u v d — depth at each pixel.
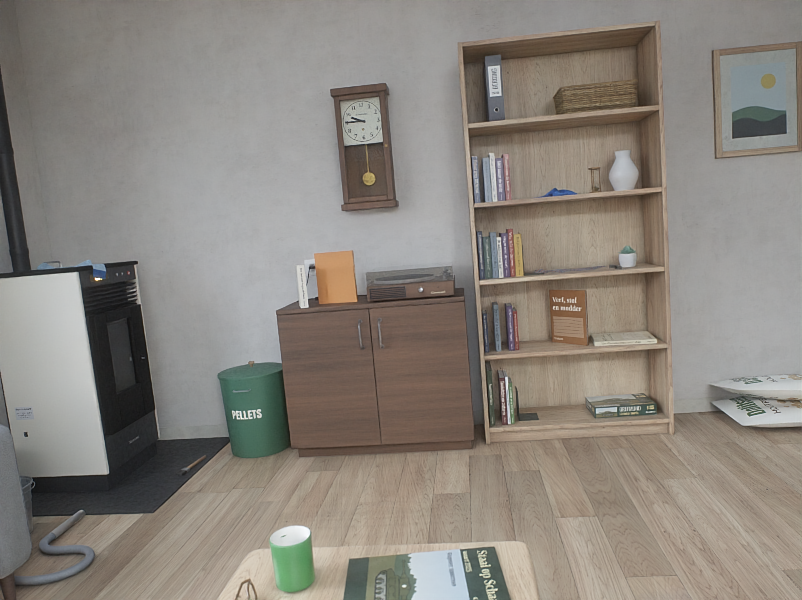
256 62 3.134
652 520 2.094
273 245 3.254
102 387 2.725
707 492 2.261
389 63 3.073
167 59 3.175
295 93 3.137
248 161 3.206
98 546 2.245
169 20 3.147
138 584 1.963
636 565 1.834
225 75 3.158
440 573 1.141
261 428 3.032
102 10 3.172
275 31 3.104
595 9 2.949
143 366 3.058
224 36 3.132
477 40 2.722
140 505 2.570
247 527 2.304
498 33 3.006
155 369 3.412
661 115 2.688
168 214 3.285
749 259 3.037
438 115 3.085
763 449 2.605
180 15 3.138
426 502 2.390
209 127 3.202
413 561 1.191
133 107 3.225
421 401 2.861
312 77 3.118
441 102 3.075
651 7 2.924
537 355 2.886
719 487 2.292
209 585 1.925
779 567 1.754
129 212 3.304
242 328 3.332
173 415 3.438
